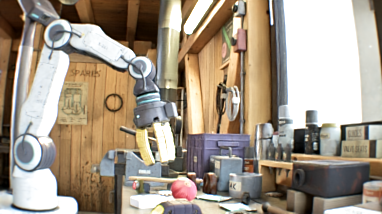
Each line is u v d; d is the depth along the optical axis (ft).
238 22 6.162
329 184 2.045
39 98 2.627
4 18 16.034
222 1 7.092
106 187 13.537
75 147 13.434
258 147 3.899
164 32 8.335
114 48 2.688
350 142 2.746
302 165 2.418
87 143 13.572
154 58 13.374
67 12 14.884
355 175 2.100
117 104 14.058
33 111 2.592
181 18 12.819
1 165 16.897
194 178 3.415
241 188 3.241
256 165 3.889
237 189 3.260
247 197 2.884
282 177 3.596
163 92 8.137
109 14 15.412
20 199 2.410
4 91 17.389
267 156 3.858
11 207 2.421
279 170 3.496
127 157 3.970
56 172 13.108
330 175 2.052
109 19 16.104
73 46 2.699
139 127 2.661
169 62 8.242
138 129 2.677
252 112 5.258
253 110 5.266
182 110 12.961
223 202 3.027
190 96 10.482
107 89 14.028
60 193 13.038
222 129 6.879
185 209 1.565
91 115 13.746
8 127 17.520
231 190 3.327
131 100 14.216
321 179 2.135
